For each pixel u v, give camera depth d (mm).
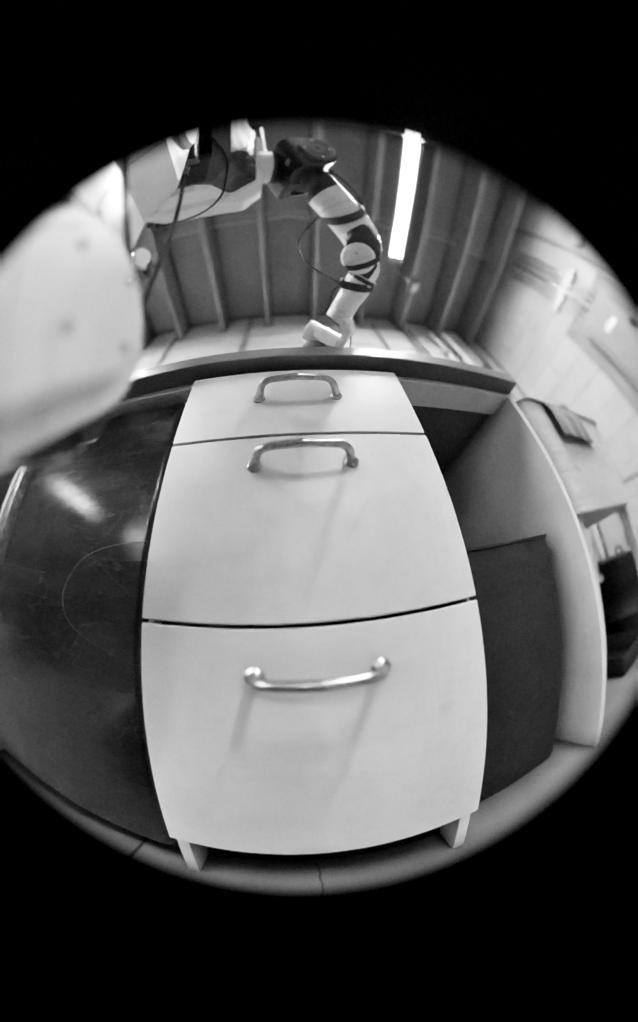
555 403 1137
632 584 334
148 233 816
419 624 223
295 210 978
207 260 1147
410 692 190
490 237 863
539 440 380
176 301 1479
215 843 89
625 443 591
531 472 408
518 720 204
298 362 417
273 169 178
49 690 177
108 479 342
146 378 399
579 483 351
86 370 64
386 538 268
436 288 1513
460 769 134
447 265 1233
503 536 513
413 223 954
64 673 197
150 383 412
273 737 173
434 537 267
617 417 615
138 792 128
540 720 191
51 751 121
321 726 179
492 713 221
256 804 129
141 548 290
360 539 268
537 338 1099
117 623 242
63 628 228
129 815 99
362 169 607
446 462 738
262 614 232
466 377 428
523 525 441
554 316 841
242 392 384
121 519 309
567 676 230
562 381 1008
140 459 359
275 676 203
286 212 928
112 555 284
